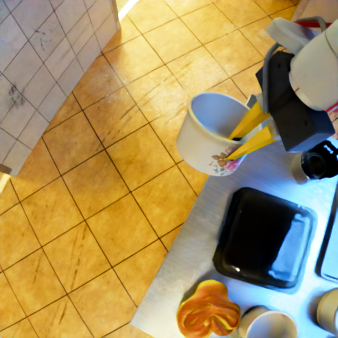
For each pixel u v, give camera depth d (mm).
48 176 1632
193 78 1799
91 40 1669
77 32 1495
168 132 1705
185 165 1657
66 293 1472
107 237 1551
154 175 1640
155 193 1615
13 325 1408
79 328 1422
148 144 1686
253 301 664
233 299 665
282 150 761
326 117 295
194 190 1622
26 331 1404
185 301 650
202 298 627
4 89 1199
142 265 1517
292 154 758
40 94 1484
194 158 462
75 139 1690
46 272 1495
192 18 1926
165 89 1776
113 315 1446
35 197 1600
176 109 1743
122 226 1568
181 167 1654
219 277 679
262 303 662
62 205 1591
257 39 1889
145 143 1687
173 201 1605
